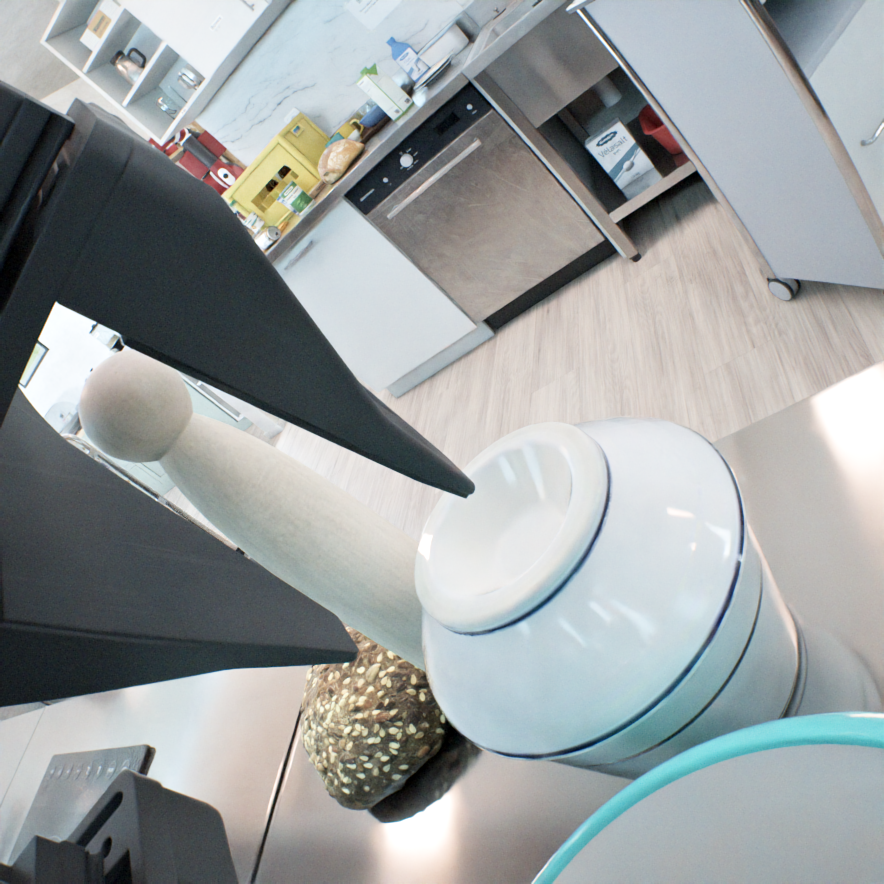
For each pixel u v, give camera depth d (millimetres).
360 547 218
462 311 2489
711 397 1505
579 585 145
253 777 370
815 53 894
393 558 225
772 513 232
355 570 217
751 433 263
